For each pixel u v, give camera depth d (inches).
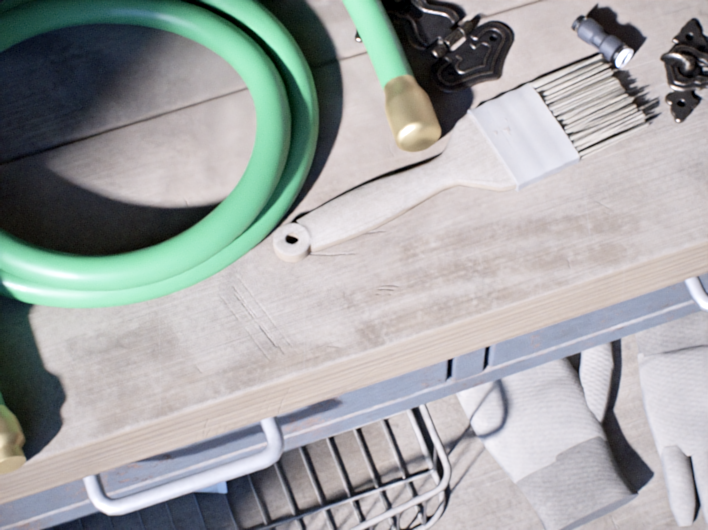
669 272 41.12
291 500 66.65
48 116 42.02
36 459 38.40
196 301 39.92
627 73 42.37
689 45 42.55
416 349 40.02
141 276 38.76
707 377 67.74
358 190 40.70
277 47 41.90
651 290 41.56
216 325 39.67
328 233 40.22
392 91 41.19
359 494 66.73
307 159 40.76
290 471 67.14
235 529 66.18
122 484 44.92
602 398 67.61
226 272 40.22
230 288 40.05
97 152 41.57
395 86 41.22
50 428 38.65
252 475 67.08
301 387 39.67
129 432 38.74
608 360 68.43
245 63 41.55
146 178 41.26
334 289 40.02
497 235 40.56
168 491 42.69
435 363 45.20
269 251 40.43
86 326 39.68
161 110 42.09
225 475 42.87
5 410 38.00
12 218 40.85
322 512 66.44
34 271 38.81
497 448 66.75
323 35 42.90
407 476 67.02
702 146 41.51
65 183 41.23
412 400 46.48
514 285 40.02
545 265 40.23
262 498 66.69
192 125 41.85
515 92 41.79
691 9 43.14
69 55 42.74
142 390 39.02
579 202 40.90
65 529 66.21
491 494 66.68
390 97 41.13
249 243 39.94
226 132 41.76
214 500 66.67
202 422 39.47
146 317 39.76
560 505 65.57
